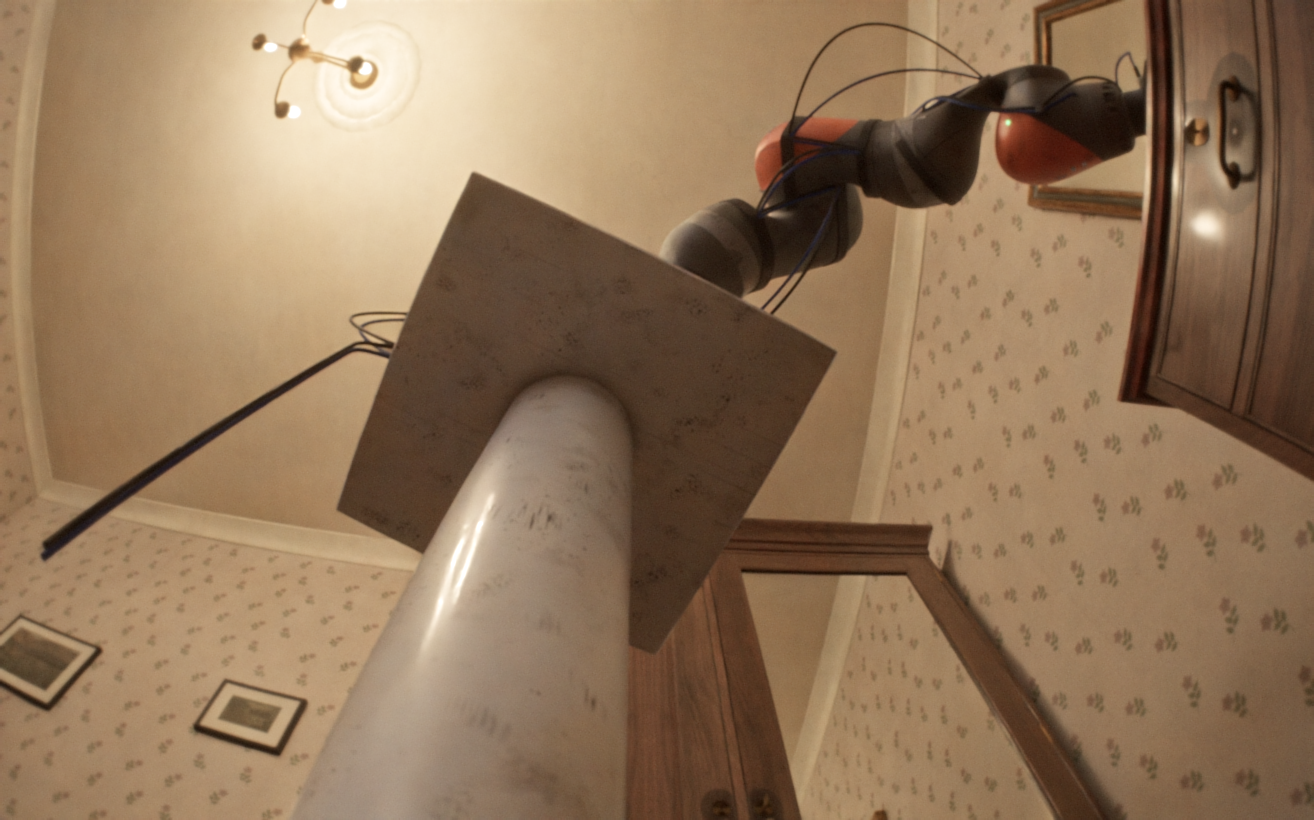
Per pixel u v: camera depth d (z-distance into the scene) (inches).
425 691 7.92
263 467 116.81
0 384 100.37
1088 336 60.62
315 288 108.45
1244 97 17.19
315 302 109.09
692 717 54.08
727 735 52.01
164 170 101.07
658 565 25.26
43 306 106.35
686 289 22.65
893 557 84.13
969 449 86.60
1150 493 49.15
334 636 96.35
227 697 76.04
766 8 98.03
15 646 68.48
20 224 99.54
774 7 97.98
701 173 105.36
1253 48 15.98
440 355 23.05
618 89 101.50
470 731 7.34
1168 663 42.63
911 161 34.72
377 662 8.99
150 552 106.83
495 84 100.66
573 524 13.42
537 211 21.87
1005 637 70.88
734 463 24.27
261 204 104.10
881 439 116.04
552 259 22.30
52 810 46.44
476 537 12.15
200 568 106.07
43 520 106.34
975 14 81.61
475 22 97.61
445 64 99.37
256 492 118.13
